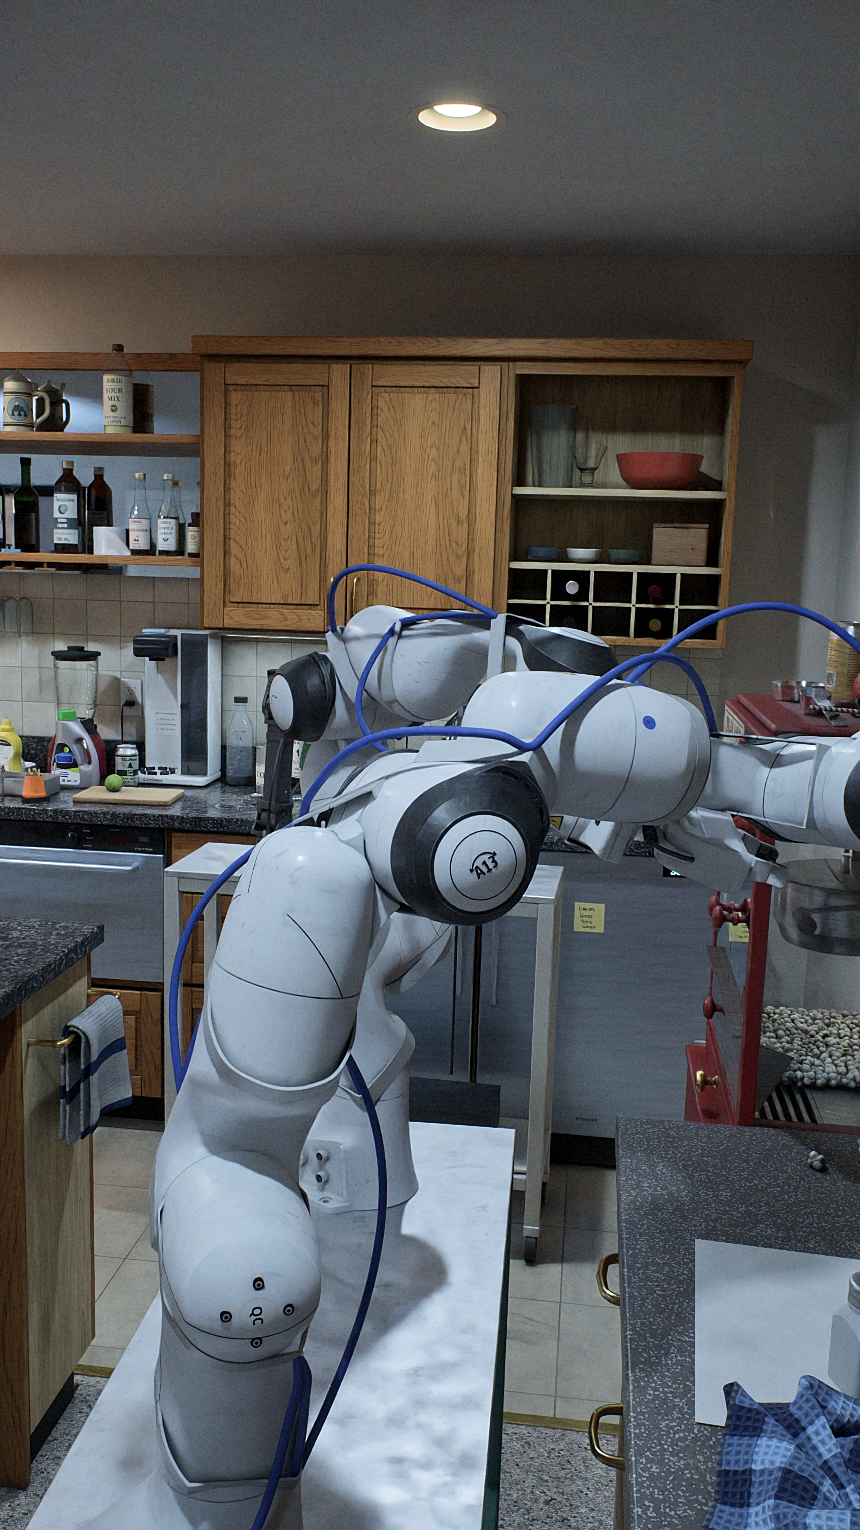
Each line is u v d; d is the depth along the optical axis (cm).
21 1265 216.1
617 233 342.1
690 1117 208.4
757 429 368.0
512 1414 246.0
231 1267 85.1
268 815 302.9
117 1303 278.9
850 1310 108.4
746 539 373.1
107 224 348.5
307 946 89.8
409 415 348.4
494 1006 337.9
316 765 165.0
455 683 141.9
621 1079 340.6
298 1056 90.8
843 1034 199.2
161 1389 96.1
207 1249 86.0
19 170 301.6
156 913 349.4
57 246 375.2
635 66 228.4
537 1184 296.7
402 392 348.2
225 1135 97.1
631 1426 104.1
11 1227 215.0
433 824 86.8
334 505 354.6
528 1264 299.4
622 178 293.9
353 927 91.6
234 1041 90.8
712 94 240.6
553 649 123.0
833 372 363.0
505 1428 242.4
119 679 403.5
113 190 315.8
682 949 333.0
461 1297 147.7
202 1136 96.8
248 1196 89.7
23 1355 218.7
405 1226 163.2
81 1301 243.7
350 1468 119.3
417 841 86.8
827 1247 132.7
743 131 260.3
